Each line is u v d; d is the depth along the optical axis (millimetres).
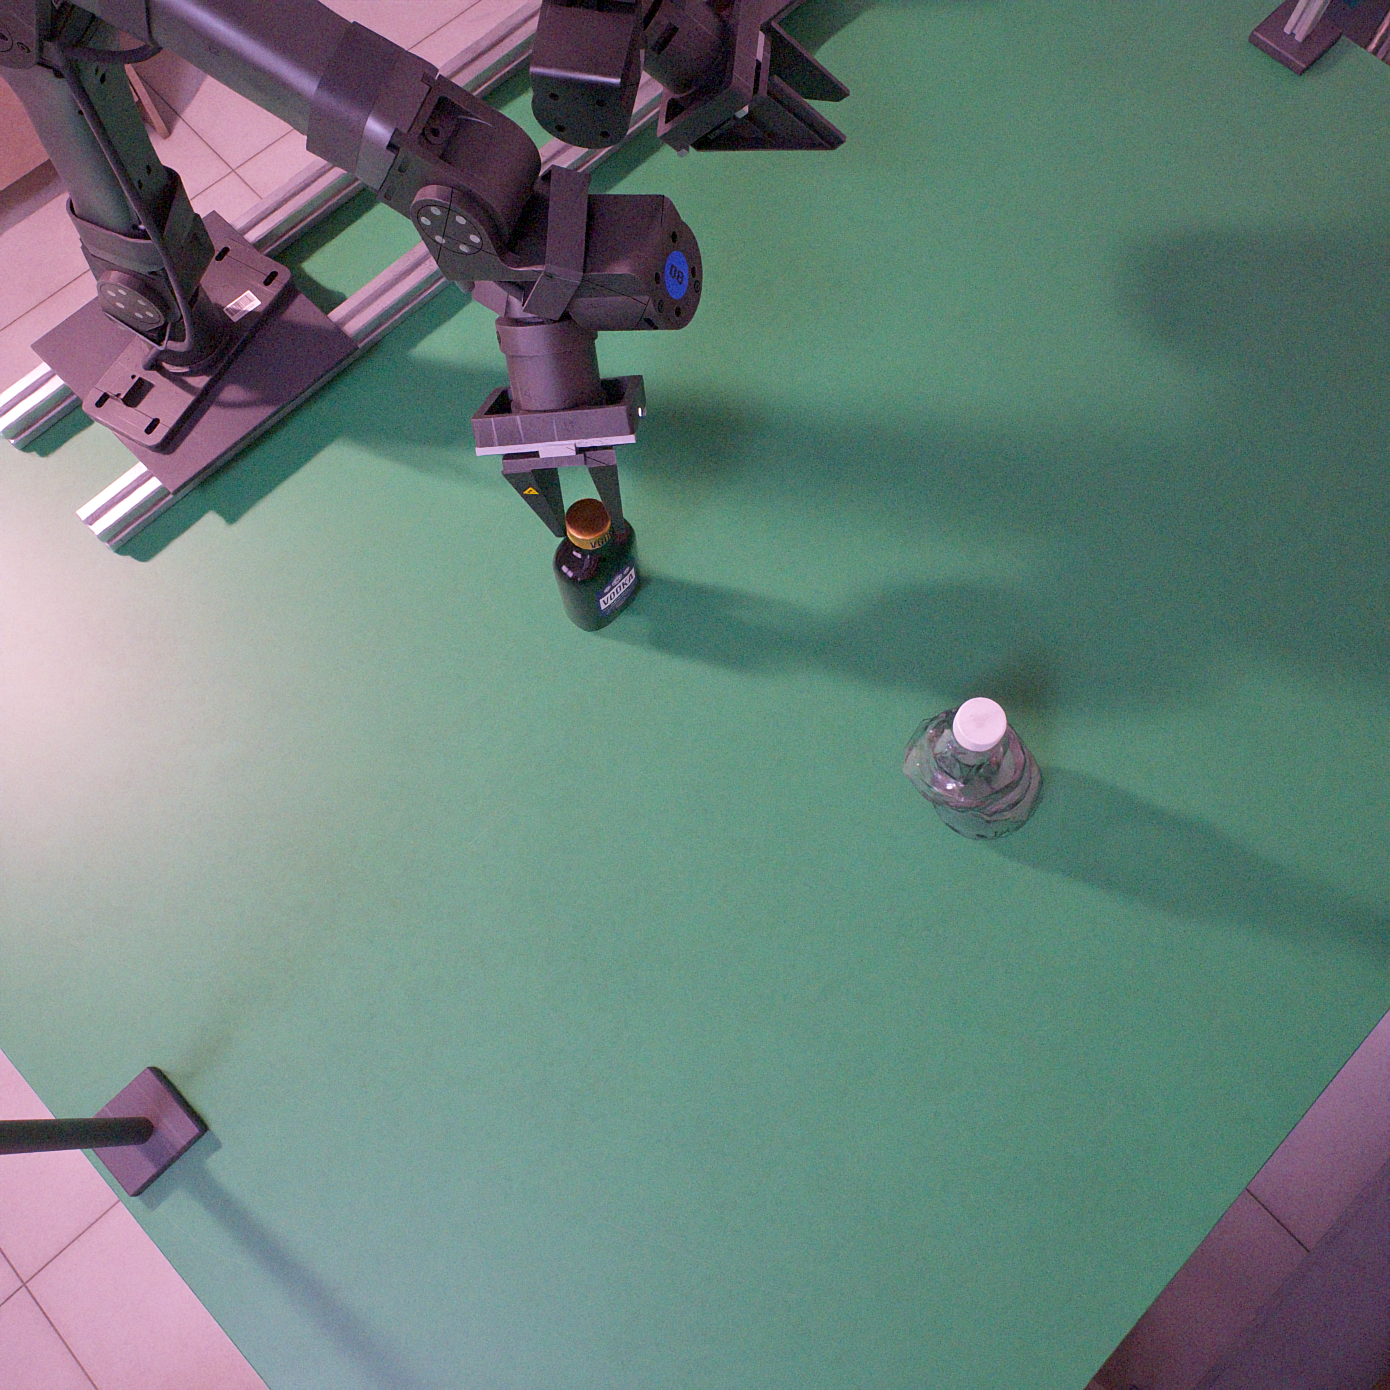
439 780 928
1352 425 1020
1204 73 1134
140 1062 865
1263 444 1015
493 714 944
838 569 981
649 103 1092
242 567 982
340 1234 830
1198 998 877
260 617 969
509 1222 832
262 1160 845
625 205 695
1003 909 897
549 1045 868
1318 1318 1398
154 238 805
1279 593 974
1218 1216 833
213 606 972
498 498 1001
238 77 629
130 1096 846
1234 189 1094
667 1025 872
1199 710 944
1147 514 995
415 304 1047
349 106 628
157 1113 843
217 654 959
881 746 935
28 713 945
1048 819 918
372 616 969
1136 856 909
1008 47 1144
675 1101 856
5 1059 1641
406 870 907
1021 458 1011
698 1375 803
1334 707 944
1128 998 877
